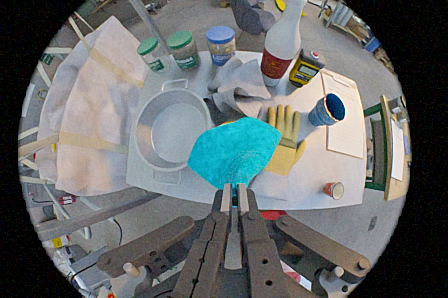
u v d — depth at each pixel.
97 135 0.427
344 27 0.906
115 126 0.496
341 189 0.249
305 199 0.310
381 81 0.888
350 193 0.280
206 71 0.388
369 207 0.851
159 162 0.344
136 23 1.760
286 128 0.310
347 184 0.287
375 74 0.926
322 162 0.312
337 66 1.094
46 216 1.305
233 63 0.310
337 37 1.103
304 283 0.349
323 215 1.001
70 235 1.567
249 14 0.784
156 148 0.383
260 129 0.171
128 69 0.515
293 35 0.158
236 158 0.152
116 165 0.541
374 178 0.361
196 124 0.371
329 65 1.117
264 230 0.053
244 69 0.251
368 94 0.973
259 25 0.886
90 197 1.446
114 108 0.472
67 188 0.261
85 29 1.472
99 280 0.693
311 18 1.204
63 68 0.458
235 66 0.317
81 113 0.309
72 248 1.236
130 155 0.399
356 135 0.290
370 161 0.596
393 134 0.220
